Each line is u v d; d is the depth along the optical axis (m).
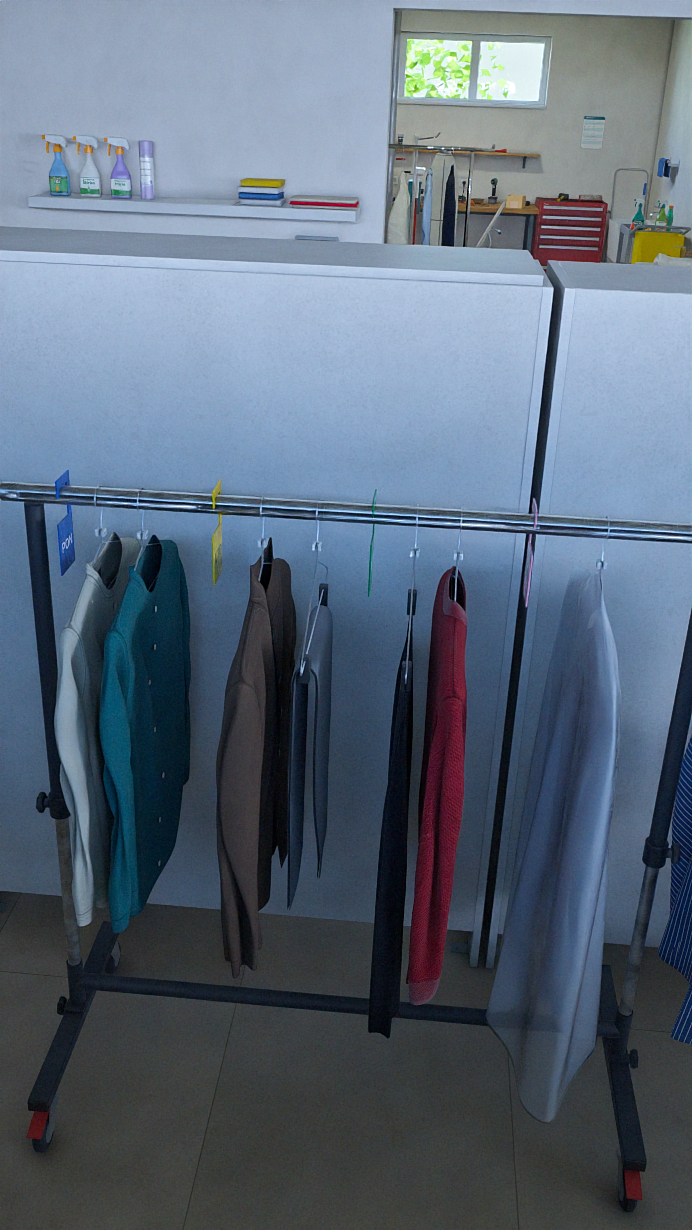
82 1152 2.115
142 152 4.362
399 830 1.791
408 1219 2.012
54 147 4.374
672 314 1.947
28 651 2.351
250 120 4.406
